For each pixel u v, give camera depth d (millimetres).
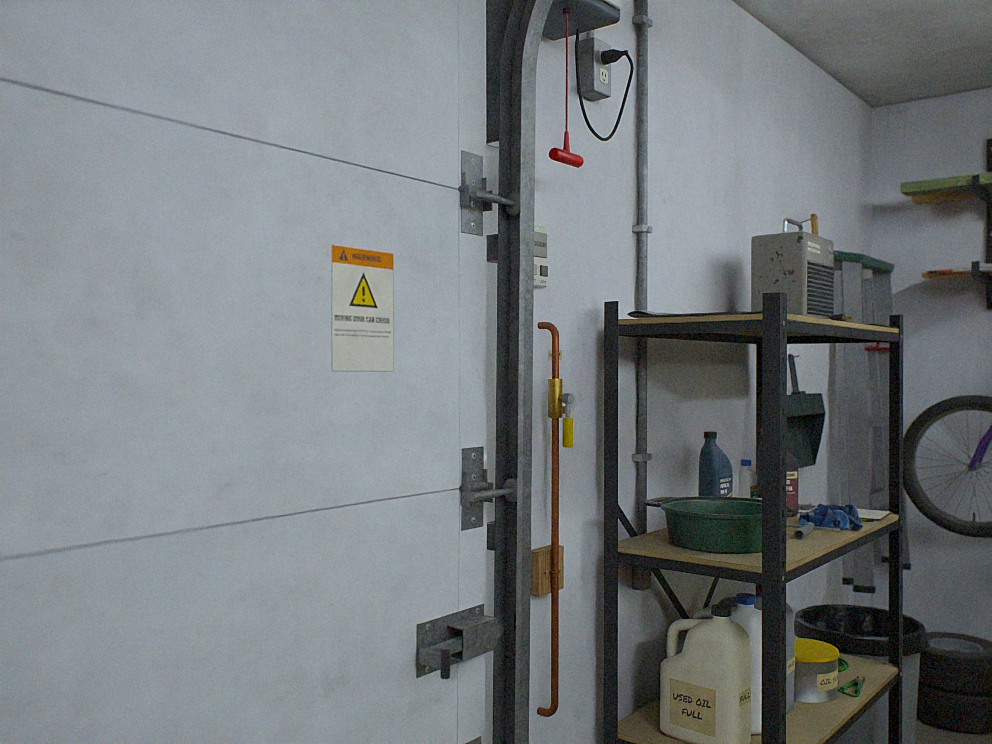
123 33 1091
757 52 2743
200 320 1172
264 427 1250
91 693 1060
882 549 3522
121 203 1088
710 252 2492
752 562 1813
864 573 3117
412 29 1483
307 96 1312
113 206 1080
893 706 2445
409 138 1477
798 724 2024
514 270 1669
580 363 1984
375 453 1415
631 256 2156
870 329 2209
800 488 3036
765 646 1763
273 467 1262
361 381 1393
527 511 1638
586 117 1823
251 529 1233
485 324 1627
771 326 1755
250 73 1234
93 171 1061
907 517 3574
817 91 3156
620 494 2118
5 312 983
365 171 1401
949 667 3142
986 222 3377
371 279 1409
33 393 1006
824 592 3224
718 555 1881
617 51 1931
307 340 1310
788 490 2367
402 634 1466
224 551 1200
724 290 2563
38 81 1012
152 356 1119
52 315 1023
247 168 1230
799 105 3020
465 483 1570
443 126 1542
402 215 1464
